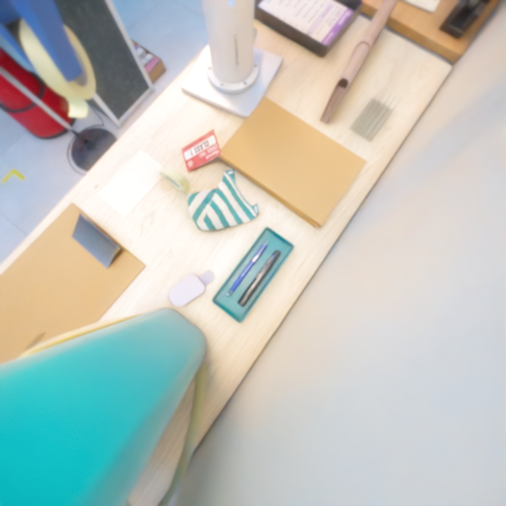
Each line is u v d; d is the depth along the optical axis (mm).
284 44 446
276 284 358
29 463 85
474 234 123
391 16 458
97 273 359
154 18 1594
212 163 398
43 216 1322
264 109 388
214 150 374
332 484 102
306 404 159
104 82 1190
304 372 191
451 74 424
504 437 65
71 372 131
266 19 443
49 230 373
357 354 145
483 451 66
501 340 80
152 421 146
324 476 109
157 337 234
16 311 349
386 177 361
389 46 444
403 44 444
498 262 100
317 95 423
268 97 423
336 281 261
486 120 193
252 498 145
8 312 348
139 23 1586
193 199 362
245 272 347
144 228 376
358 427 109
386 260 190
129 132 410
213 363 336
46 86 1259
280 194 359
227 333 344
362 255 242
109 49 1116
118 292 353
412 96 422
